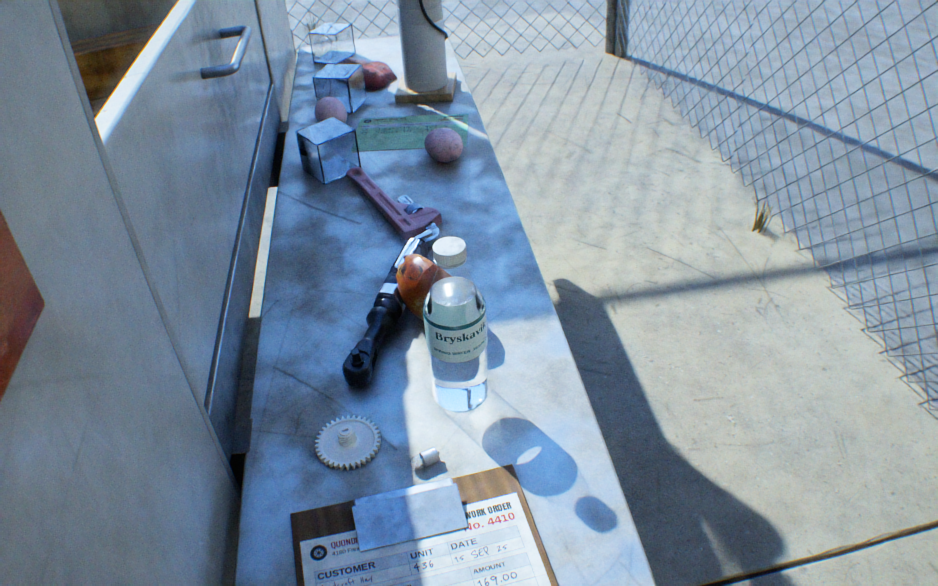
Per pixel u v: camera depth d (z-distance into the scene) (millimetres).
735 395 1493
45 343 385
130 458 483
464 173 1203
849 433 1377
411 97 1446
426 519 662
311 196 1178
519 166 2349
